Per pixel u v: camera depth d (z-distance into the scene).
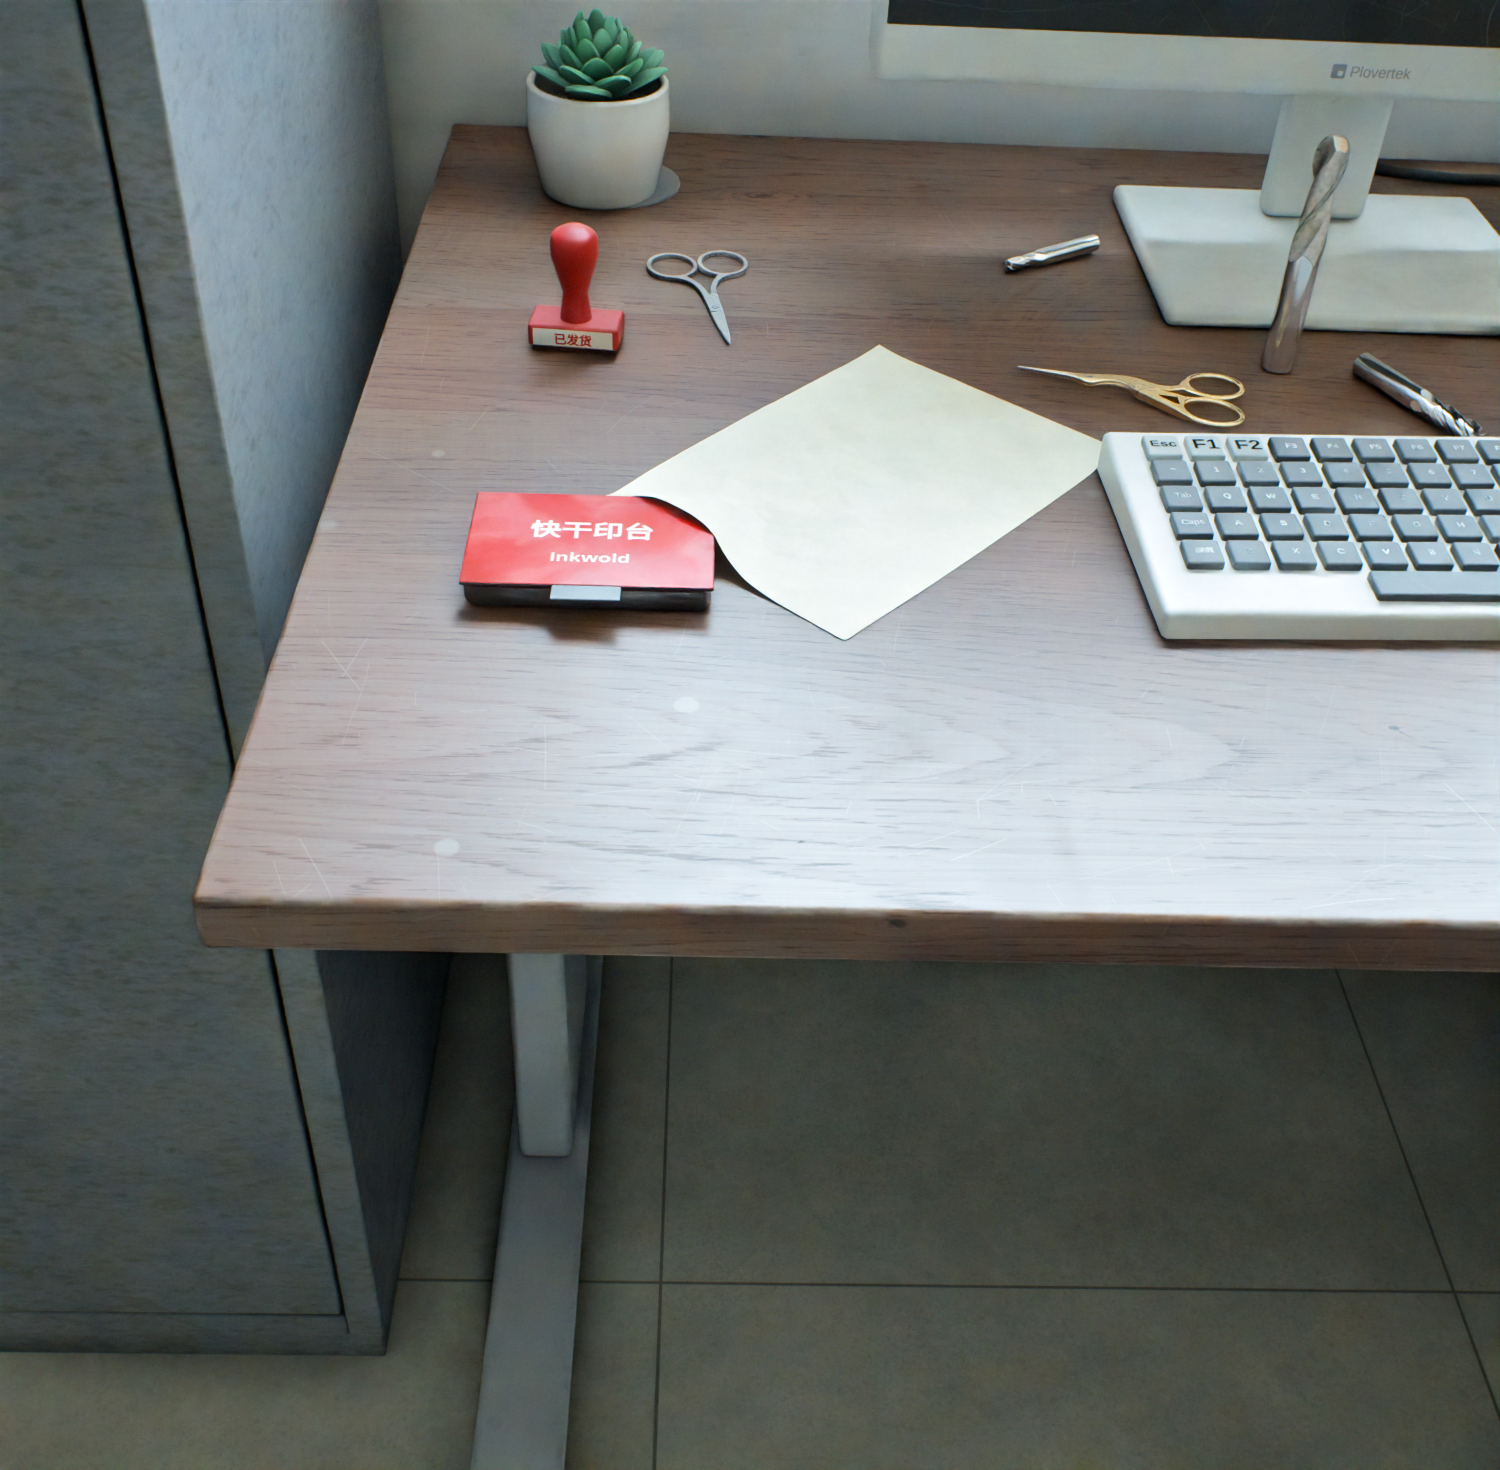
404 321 0.887
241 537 0.771
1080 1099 1.429
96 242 0.681
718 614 0.699
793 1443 1.187
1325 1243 1.331
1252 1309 1.284
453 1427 1.186
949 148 1.105
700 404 0.833
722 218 1.005
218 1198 1.088
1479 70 0.919
